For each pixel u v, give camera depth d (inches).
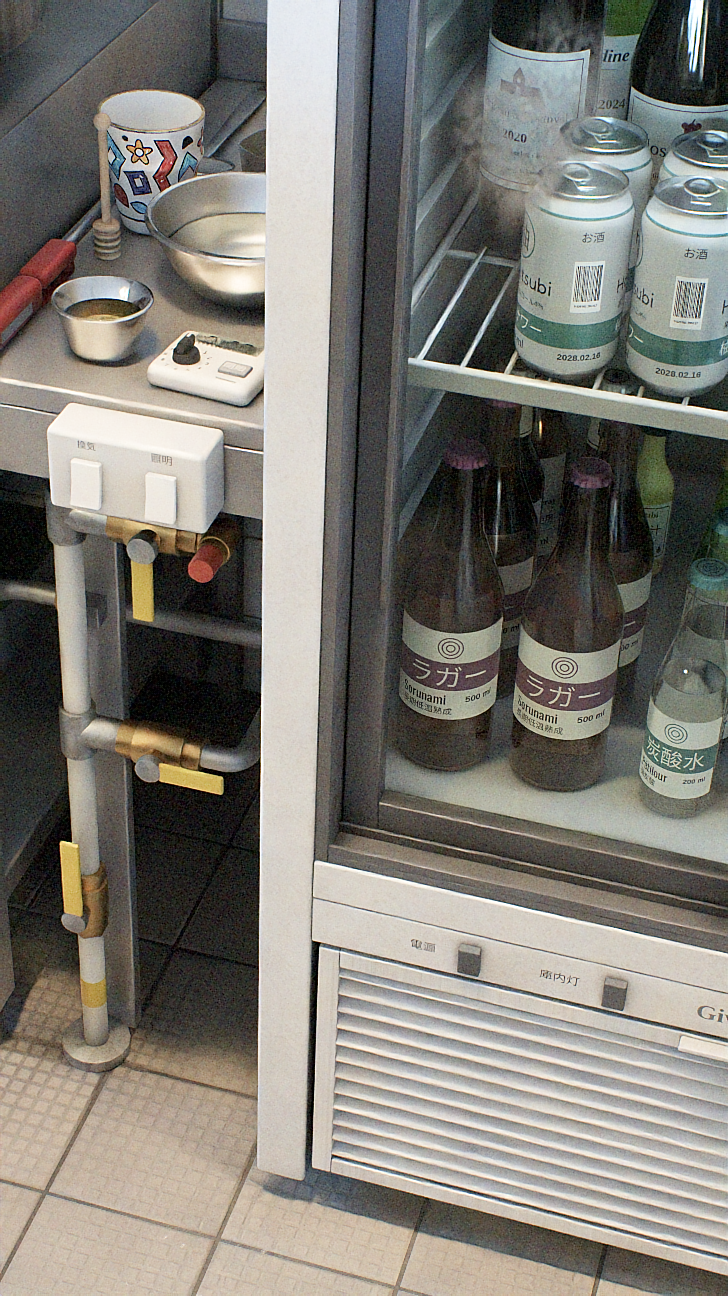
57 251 58.28
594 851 56.29
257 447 53.26
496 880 56.92
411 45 44.60
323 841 57.30
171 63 67.92
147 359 55.50
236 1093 70.51
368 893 57.83
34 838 70.37
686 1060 58.42
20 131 57.54
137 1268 64.54
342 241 46.62
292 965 60.37
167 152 59.41
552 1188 62.85
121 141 59.29
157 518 53.03
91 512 58.09
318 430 49.58
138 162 59.52
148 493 52.82
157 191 60.25
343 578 52.68
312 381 48.85
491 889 56.50
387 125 46.00
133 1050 71.83
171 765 61.69
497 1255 65.39
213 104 70.07
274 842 57.76
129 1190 66.96
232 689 87.34
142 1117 69.43
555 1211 63.23
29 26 58.20
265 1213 66.40
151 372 54.00
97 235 59.82
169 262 60.26
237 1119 69.48
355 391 49.95
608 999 57.16
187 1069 71.20
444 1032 60.26
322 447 49.85
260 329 57.10
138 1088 70.45
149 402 53.65
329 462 50.11
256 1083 70.79
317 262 47.02
